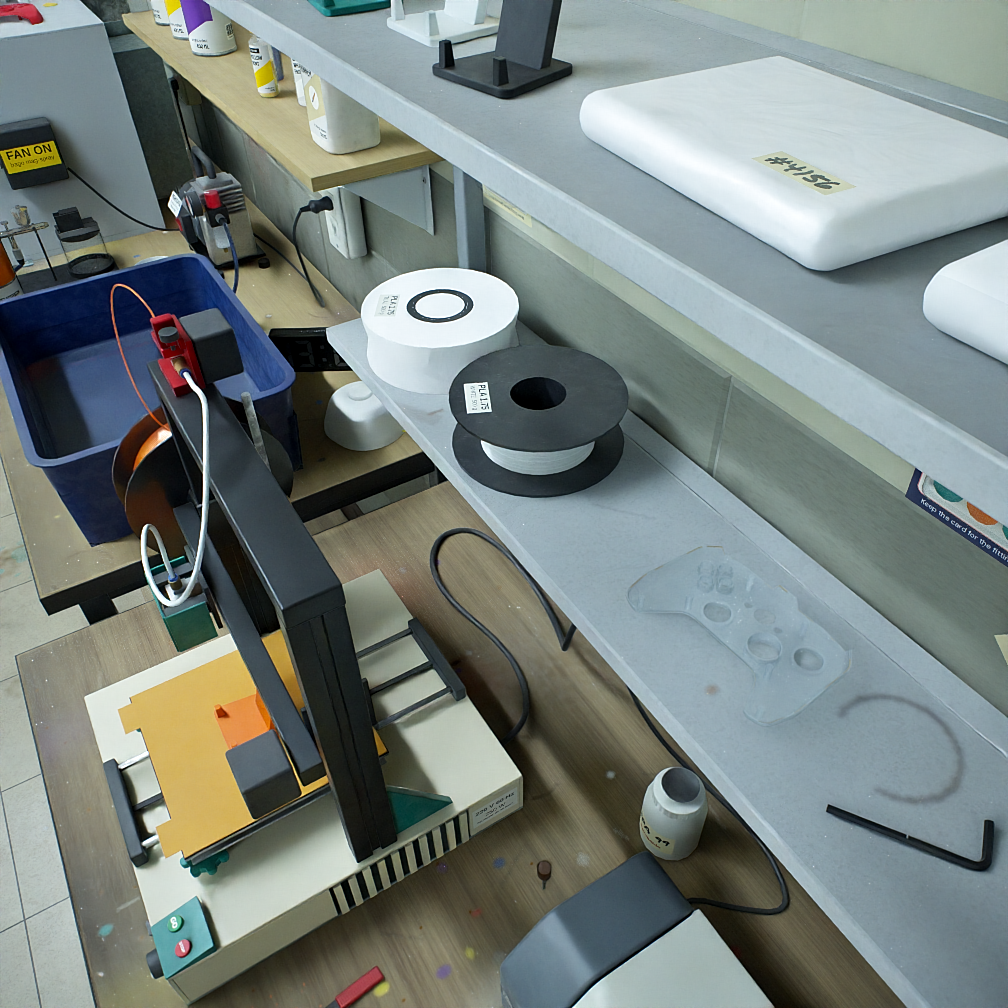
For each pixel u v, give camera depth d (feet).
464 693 2.841
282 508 1.878
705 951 2.084
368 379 2.956
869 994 2.386
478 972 2.447
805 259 0.982
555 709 3.093
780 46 1.683
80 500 3.325
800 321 0.921
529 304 3.161
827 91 1.252
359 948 2.501
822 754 1.848
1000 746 1.853
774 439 2.276
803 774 1.814
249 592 2.930
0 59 4.753
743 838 2.724
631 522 2.391
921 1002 1.491
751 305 0.948
